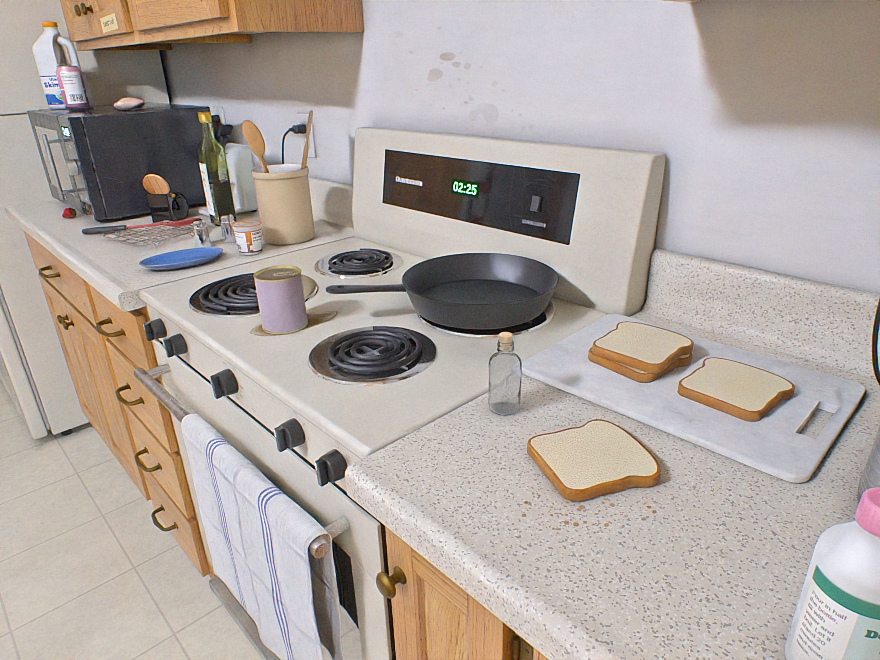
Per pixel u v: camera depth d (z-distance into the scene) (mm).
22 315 2106
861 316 776
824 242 800
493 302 1007
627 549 520
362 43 1365
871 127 725
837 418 677
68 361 2128
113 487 2050
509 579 491
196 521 1452
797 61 761
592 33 951
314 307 1057
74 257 1385
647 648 433
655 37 881
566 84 1013
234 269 1269
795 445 633
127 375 1444
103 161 1629
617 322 935
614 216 948
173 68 2169
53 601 1615
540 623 458
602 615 459
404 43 1267
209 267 1290
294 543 744
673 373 782
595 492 577
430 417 720
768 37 776
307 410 747
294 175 1371
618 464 605
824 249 803
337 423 713
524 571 501
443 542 534
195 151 1787
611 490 583
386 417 722
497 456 647
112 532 1850
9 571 1717
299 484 851
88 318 1593
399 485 606
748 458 616
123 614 1570
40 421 2246
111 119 1613
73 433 2364
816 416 699
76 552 1778
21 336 2122
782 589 476
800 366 790
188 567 1711
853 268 784
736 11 794
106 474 2117
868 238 762
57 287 1813
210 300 1097
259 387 868
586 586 485
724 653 427
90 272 1284
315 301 1083
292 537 745
